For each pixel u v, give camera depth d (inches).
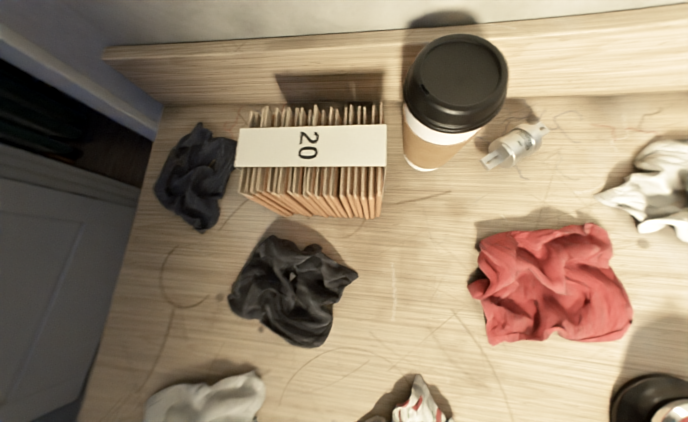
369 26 8.00
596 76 8.44
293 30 8.36
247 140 6.88
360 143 6.37
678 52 7.48
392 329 8.51
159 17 8.33
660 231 8.05
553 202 8.67
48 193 35.89
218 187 10.51
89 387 9.58
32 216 35.08
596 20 7.00
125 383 9.42
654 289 7.73
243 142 6.88
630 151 8.69
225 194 10.59
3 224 32.73
